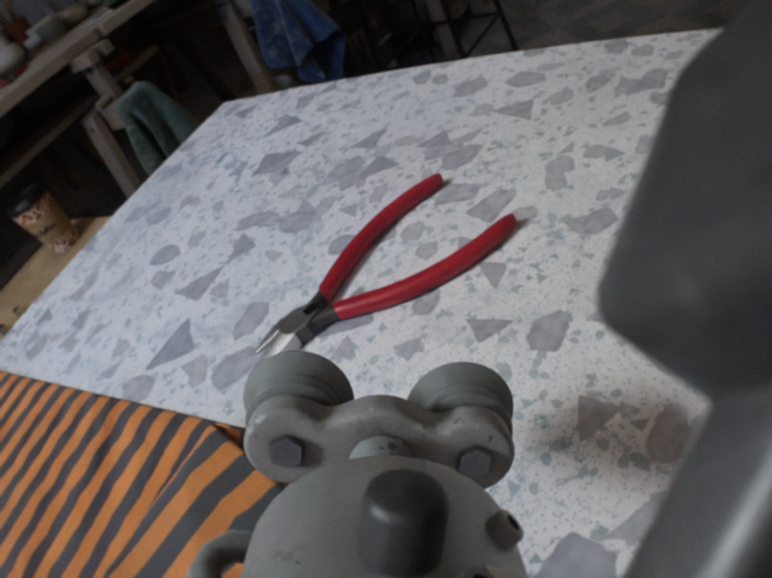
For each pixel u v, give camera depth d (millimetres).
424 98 444
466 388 153
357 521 79
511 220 289
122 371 350
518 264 277
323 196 398
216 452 245
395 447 132
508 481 203
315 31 1455
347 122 469
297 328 293
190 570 94
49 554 262
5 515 296
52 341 417
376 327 286
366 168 402
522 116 369
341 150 437
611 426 202
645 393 205
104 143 1180
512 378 233
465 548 77
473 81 432
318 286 312
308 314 304
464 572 68
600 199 286
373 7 2130
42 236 897
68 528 269
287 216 399
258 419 135
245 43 1473
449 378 157
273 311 329
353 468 92
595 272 254
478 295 274
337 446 138
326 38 1533
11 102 976
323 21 1431
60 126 1149
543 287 261
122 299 415
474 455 137
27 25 1561
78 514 274
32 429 343
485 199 323
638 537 172
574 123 341
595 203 285
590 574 170
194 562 95
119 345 372
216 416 287
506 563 80
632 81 349
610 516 180
